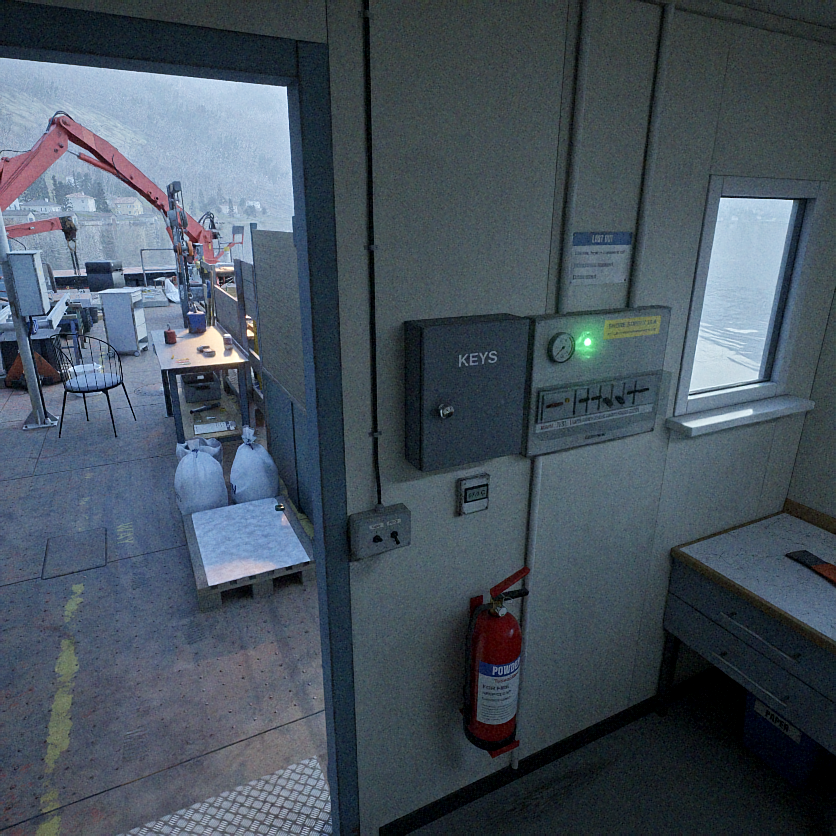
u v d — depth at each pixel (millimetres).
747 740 2042
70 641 2576
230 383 5838
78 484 4093
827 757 1899
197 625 2674
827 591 1723
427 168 1186
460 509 1465
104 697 2273
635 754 2028
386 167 1148
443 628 1588
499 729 1557
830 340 1986
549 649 1823
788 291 1875
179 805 1856
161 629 2652
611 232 1445
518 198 1302
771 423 2012
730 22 1426
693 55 1405
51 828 1784
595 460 1666
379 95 1102
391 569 1447
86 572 3077
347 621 1422
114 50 896
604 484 1713
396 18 1075
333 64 1050
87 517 3643
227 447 4769
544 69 1239
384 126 1123
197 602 2840
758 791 1898
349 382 1247
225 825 1789
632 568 1895
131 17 894
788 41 1530
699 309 1667
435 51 1125
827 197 1791
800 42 1551
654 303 1589
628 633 1992
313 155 1072
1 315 6603
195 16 937
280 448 3988
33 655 2493
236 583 2795
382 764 1635
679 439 1810
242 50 973
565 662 1880
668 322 1563
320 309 1163
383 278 1213
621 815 1820
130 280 20102
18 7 833
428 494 1431
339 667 1453
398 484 1382
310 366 1220
